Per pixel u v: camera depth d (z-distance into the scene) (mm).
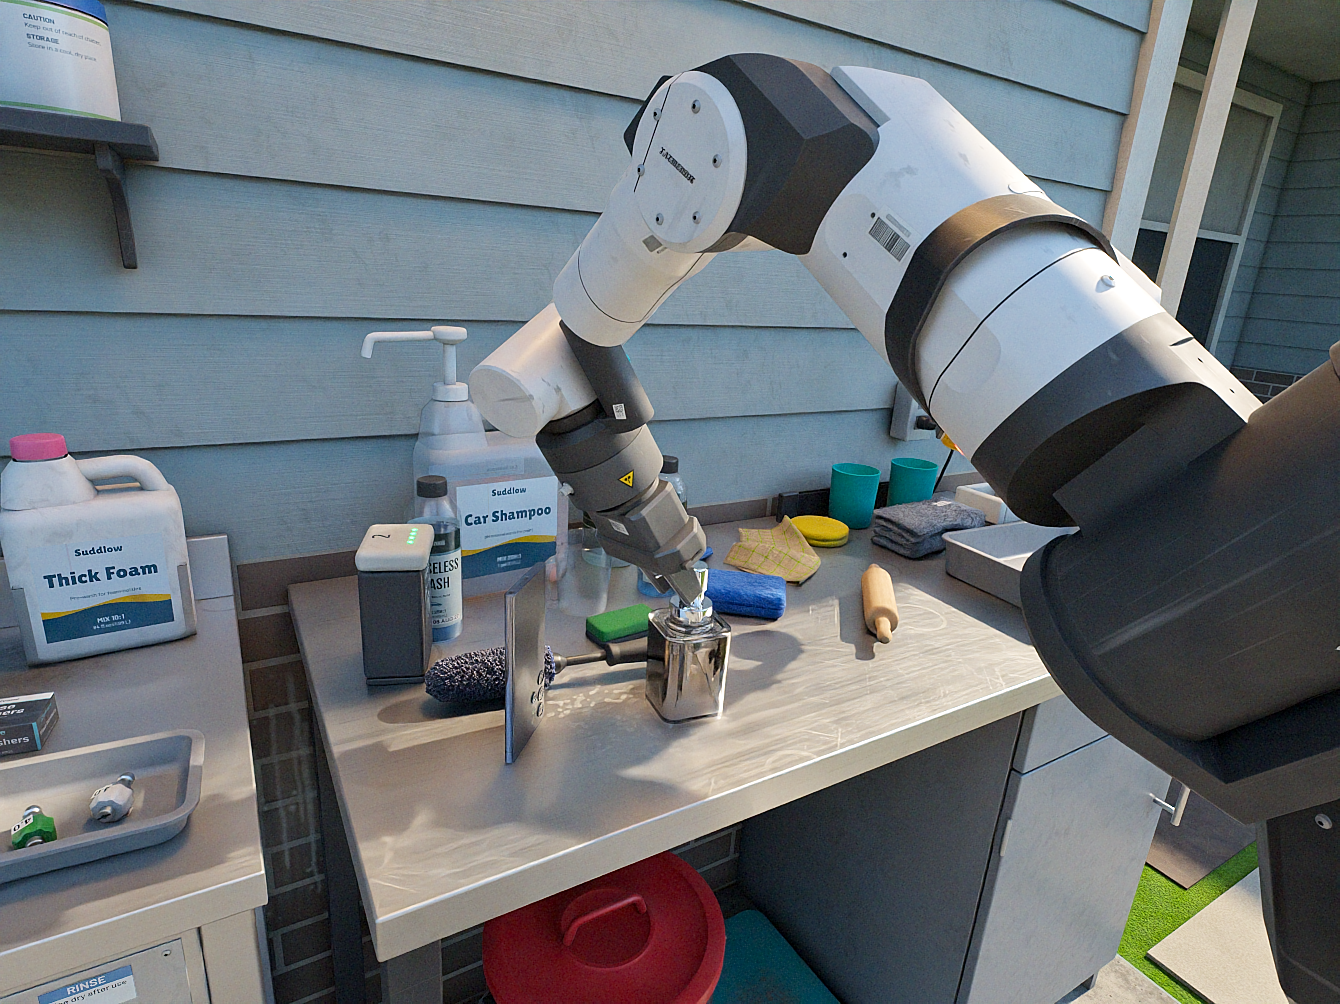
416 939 524
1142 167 1639
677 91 338
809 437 1401
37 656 758
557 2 958
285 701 1030
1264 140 4246
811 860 1420
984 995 1157
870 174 304
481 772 653
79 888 512
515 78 962
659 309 1155
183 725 689
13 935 475
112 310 812
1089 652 278
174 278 834
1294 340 4586
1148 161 1644
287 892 1114
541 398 541
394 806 607
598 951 969
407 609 750
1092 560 283
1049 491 303
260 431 920
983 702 825
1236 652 244
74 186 773
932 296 284
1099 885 1273
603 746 699
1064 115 1507
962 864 1111
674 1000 906
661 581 724
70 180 771
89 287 797
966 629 988
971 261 284
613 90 1021
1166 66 1581
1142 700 270
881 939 1277
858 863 1307
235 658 804
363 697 750
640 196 372
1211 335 4569
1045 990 1285
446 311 992
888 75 315
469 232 985
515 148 981
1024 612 301
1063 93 1475
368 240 925
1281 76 4201
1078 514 299
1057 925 1228
